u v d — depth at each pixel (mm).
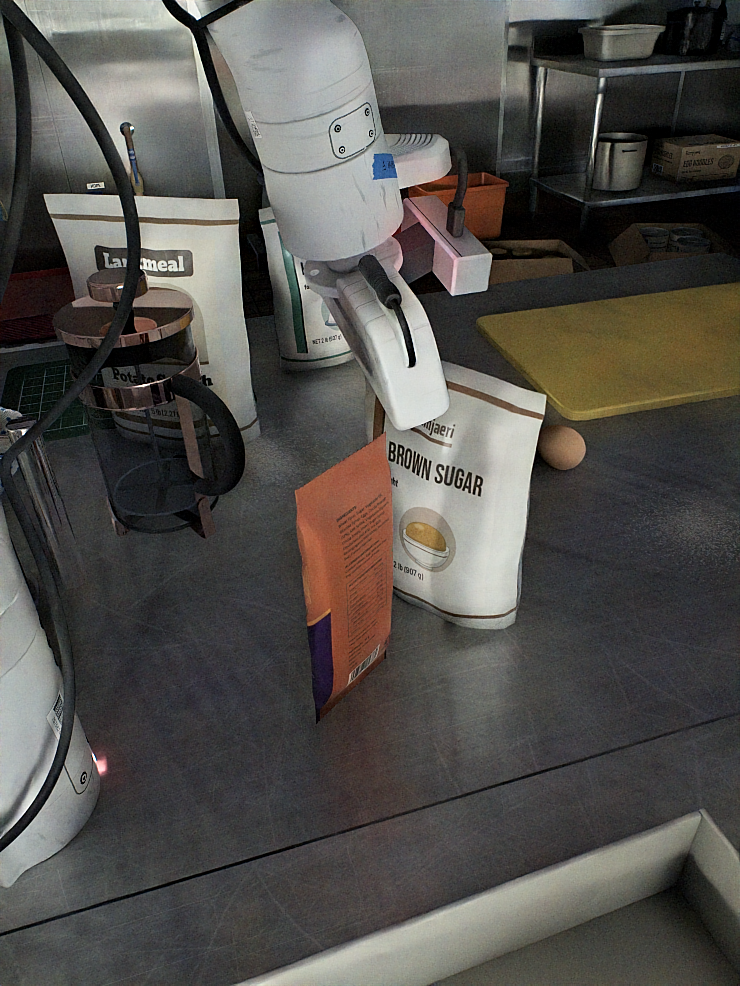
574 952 386
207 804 466
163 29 3027
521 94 4461
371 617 486
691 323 1027
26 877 432
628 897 399
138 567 657
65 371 987
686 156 4385
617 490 730
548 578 628
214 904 416
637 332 1008
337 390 924
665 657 553
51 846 438
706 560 641
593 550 656
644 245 3659
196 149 3296
